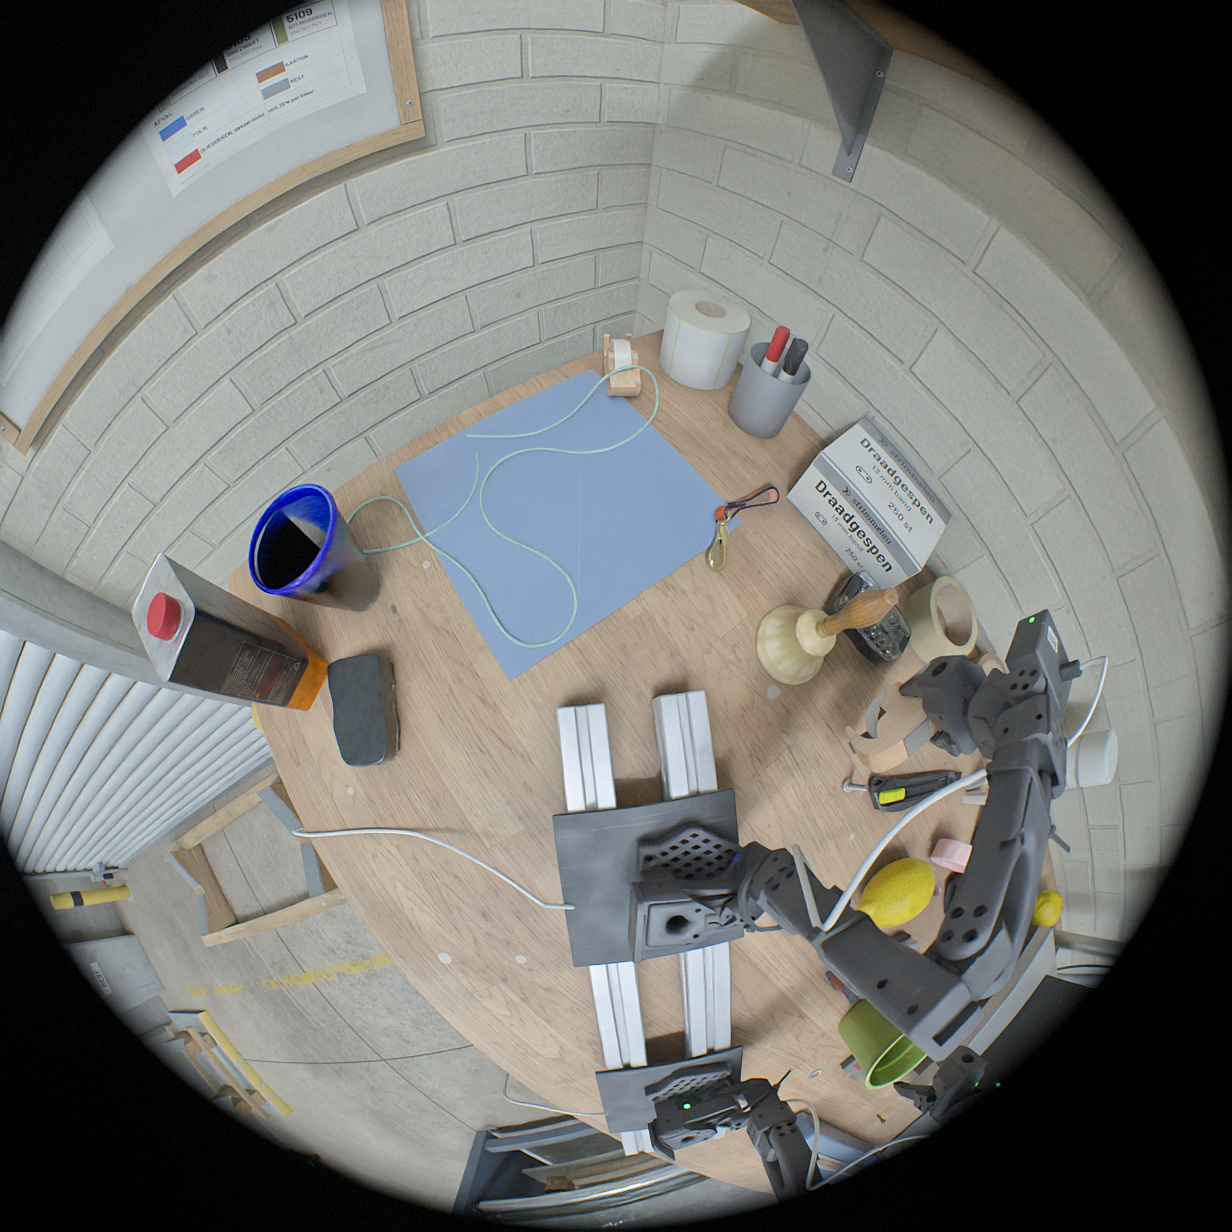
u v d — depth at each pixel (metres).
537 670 0.360
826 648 0.315
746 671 0.363
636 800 0.320
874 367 0.340
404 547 0.401
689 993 0.214
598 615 0.379
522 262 0.440
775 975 0.242
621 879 0.255
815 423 0.473
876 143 0.134
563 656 0.365
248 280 0.224
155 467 0.279
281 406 0.388
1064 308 0.094
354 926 0.856
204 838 0.807
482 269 0.418
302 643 0.337
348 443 0.520
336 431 0.487
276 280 0.251
